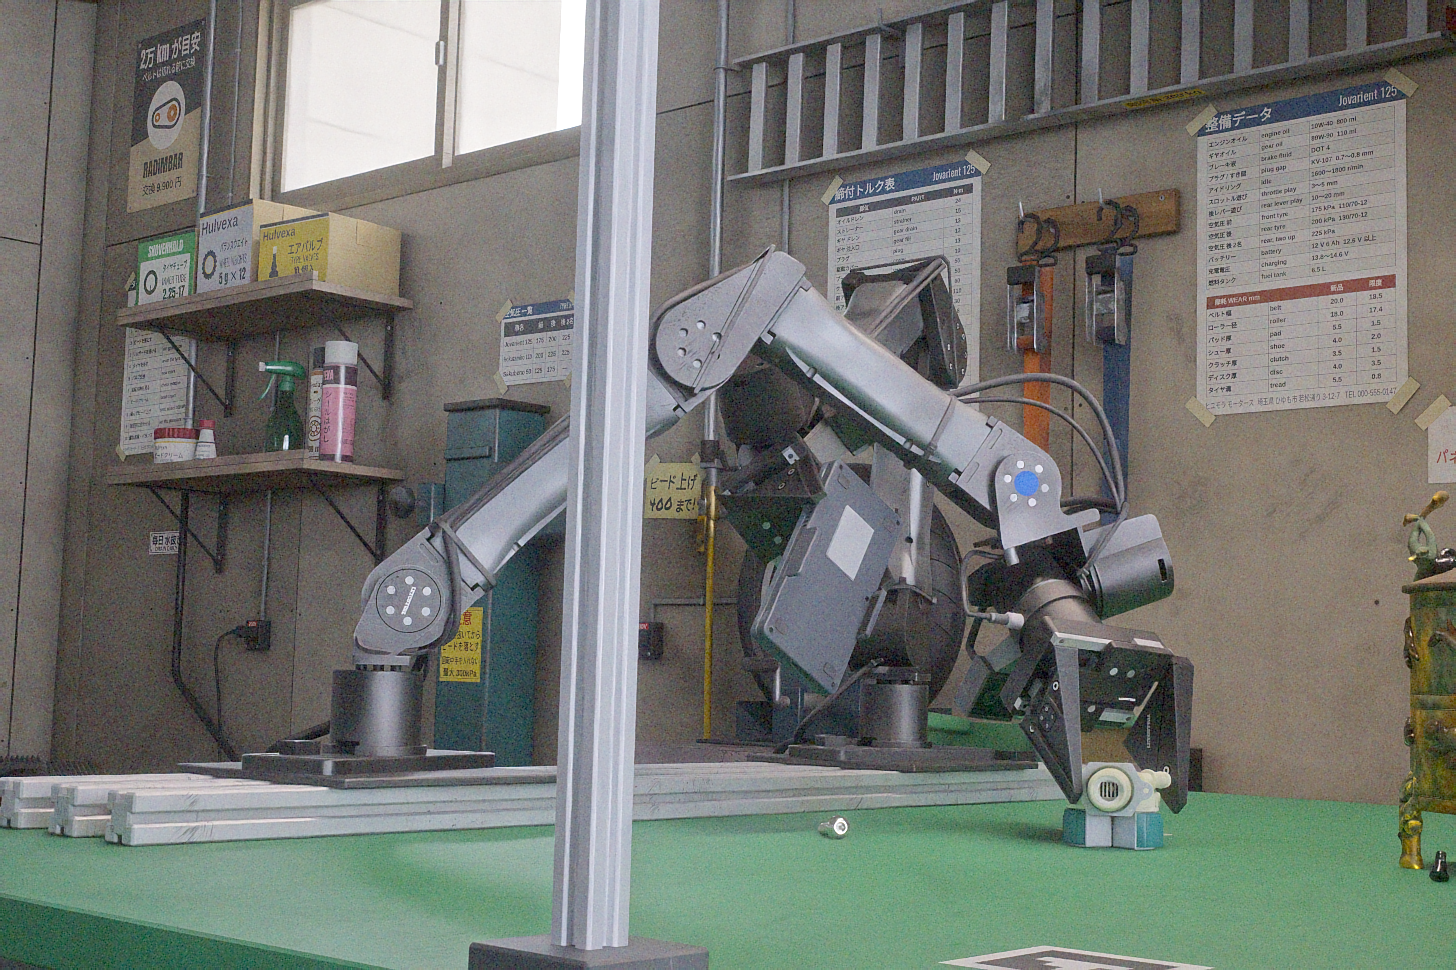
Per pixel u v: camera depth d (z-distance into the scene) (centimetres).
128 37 470.9
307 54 440.5
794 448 142.5
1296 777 252.2
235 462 379.7
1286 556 255.9
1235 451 262.3
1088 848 127.7
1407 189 249.4
